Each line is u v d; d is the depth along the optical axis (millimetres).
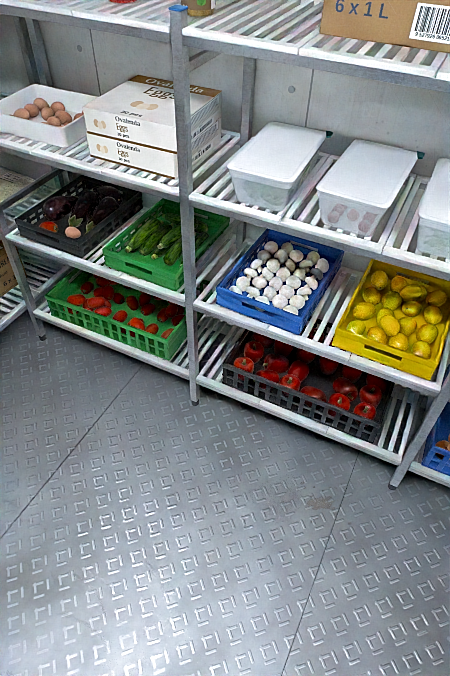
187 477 1836
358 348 1452
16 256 1968
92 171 1444
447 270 1139
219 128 1548
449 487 1830
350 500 1786
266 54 1009
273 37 1024
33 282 2305
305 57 979
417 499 1794
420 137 1400
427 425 1509
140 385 2136
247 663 1428
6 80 1955
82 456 1888
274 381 1826
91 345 2296
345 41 1327
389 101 1375
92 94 1812
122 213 1966
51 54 1779
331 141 1523
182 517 1729
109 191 1940
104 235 1857
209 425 1999
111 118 1358
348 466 1882
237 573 1601
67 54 1749
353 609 1534
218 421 2014
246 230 1902
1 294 2221
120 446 1923
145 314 2106
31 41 1723
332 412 1737
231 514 1740
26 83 1919
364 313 1520
